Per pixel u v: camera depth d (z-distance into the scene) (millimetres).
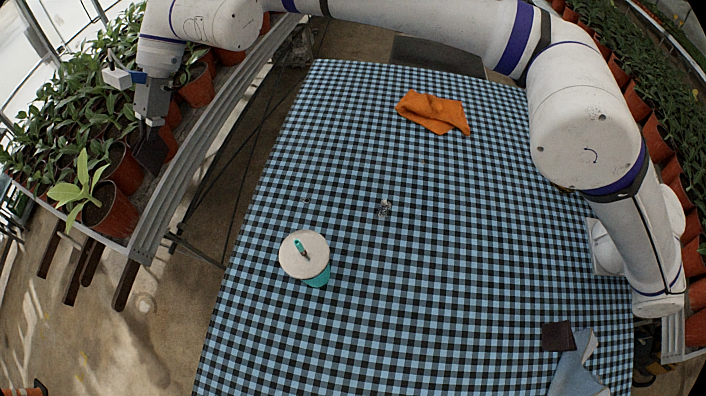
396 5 336
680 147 741
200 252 1196
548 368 492
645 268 298
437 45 2619
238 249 697
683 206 623
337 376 535
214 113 1097
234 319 604
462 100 959
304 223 729
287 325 597
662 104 823
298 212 747
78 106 1050
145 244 816
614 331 499
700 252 450
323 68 1084
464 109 933
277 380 531
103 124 915
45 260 906
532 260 641
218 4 307
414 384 517
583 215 695
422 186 773
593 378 444
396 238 698
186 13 319
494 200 740
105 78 342
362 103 958
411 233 703
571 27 255
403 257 671
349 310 612
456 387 503
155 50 365
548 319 556
